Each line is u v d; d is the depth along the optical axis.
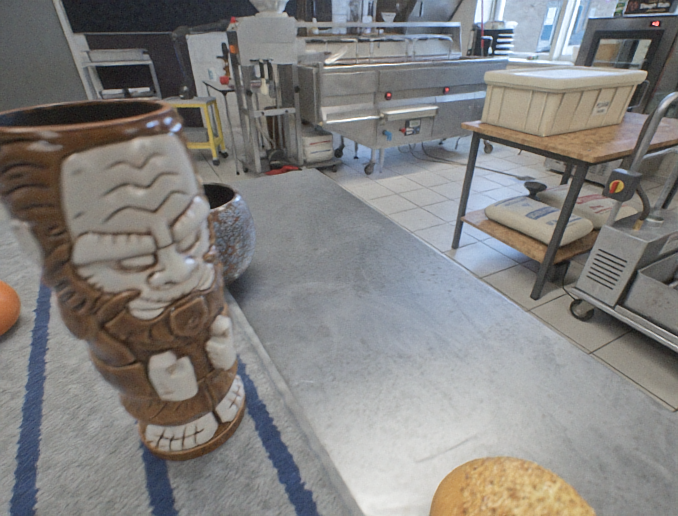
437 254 0.395
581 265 1.996
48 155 0.106
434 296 0.332
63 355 0.271
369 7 3.101
